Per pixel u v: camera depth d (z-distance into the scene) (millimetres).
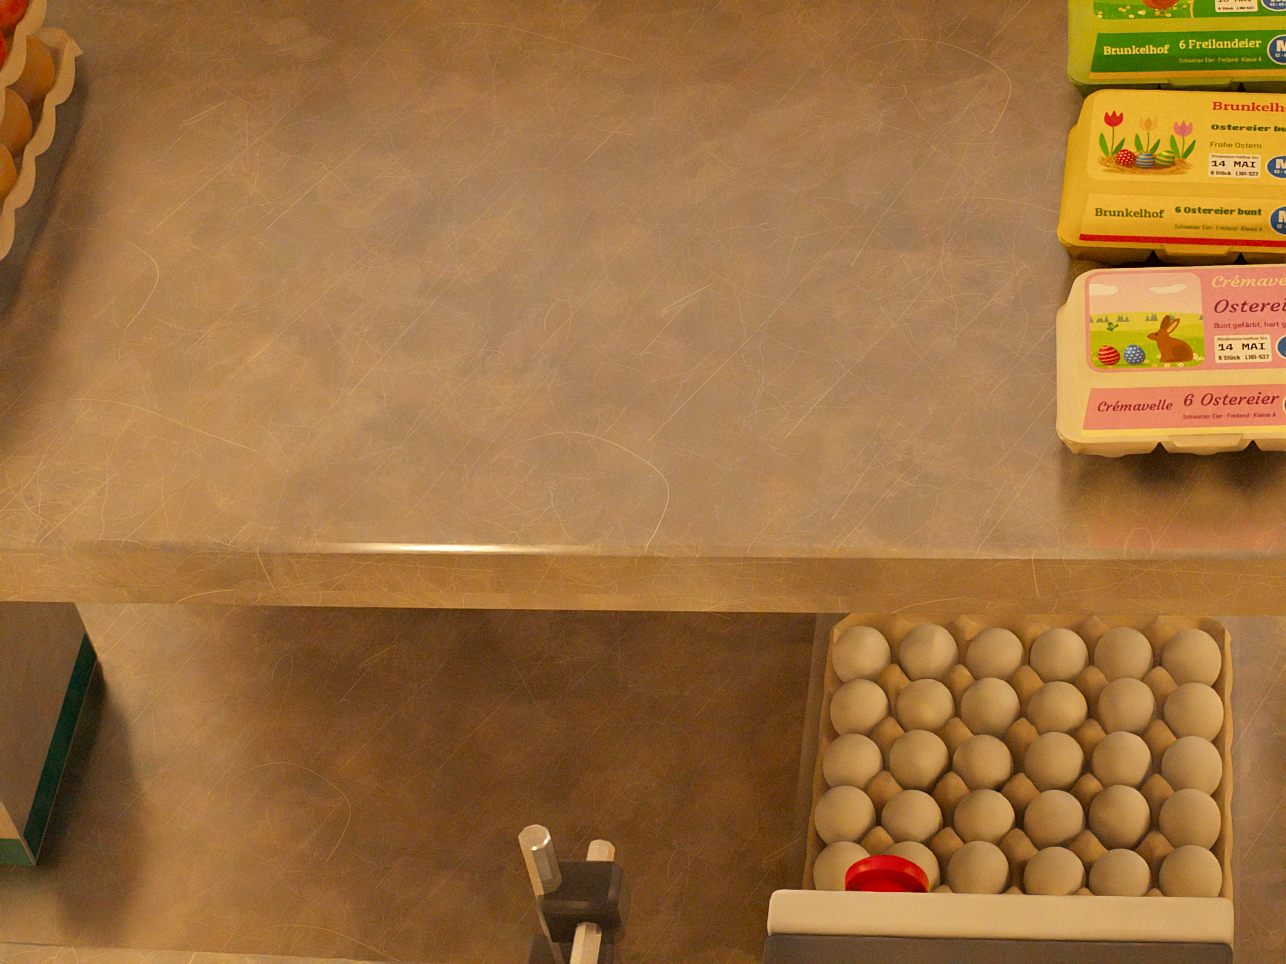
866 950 1274
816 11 1796
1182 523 1481
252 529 1565
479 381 1617
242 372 1648
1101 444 1486
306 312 1674
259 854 2101
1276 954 1929
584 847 2068
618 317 1637
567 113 1761
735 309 1629
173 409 1635
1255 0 1643
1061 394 1504
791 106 1738
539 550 1531
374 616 2240
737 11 1806
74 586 1603
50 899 2097
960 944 1269
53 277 1725
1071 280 1609
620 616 2208
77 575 1595
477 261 1683
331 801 2125
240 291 1694
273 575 1572
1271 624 2118
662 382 1598
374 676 2200
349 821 2111
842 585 1519
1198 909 1264
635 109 1756
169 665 2234
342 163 1759
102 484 1603
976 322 1597
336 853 2093
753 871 2035
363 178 1746
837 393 1575
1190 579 1481
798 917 1291
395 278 1683
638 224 1686
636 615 2206
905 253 1641
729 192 1694
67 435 1633
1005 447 1532
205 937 2057
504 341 1636
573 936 1256
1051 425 1538
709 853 2050
